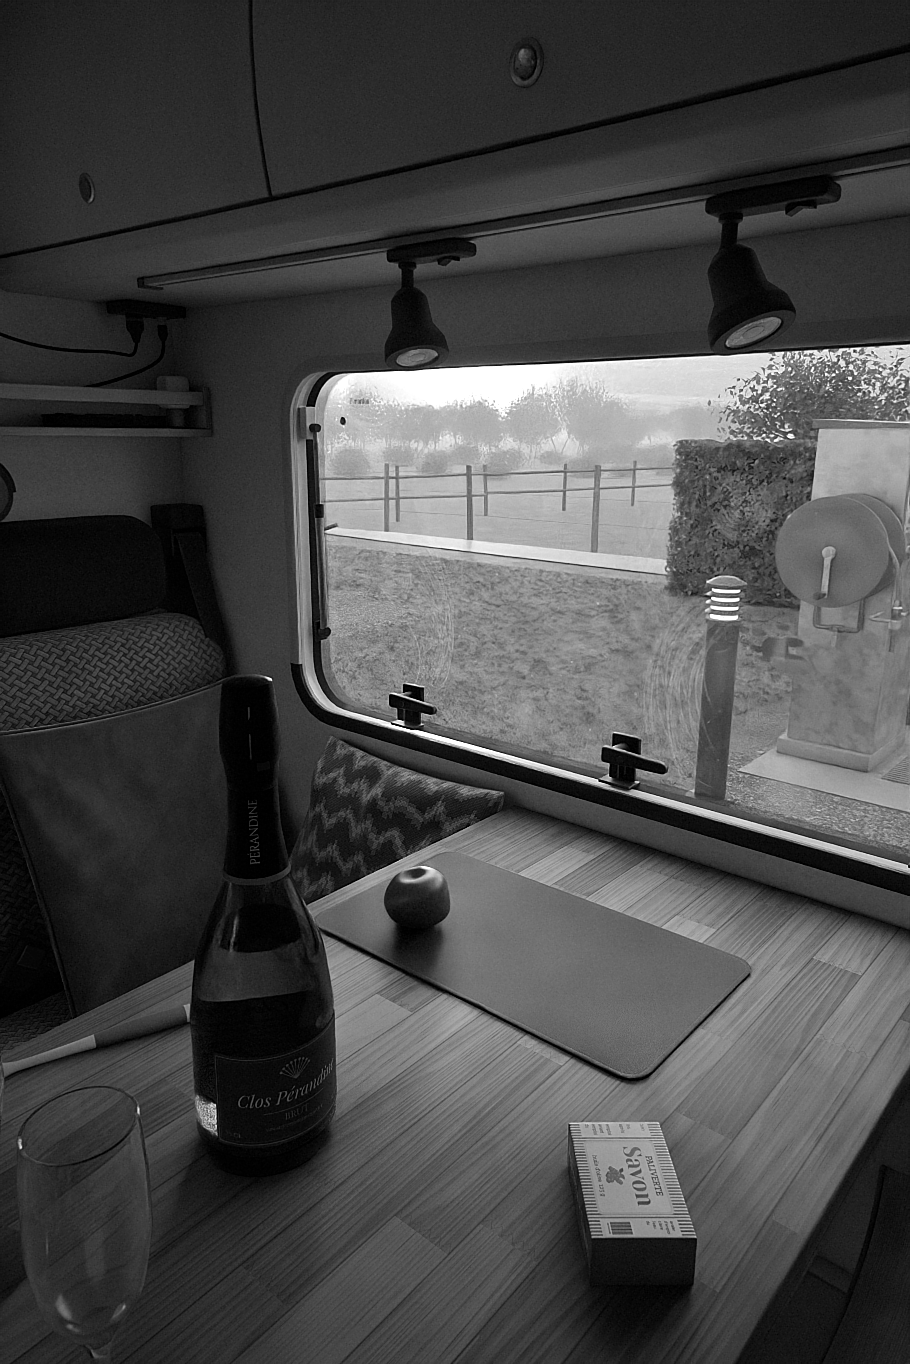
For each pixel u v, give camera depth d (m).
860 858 0.970
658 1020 0.786
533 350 1.089
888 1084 0.718
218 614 1.560
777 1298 0.548
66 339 1.396
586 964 0.866
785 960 0.881
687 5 0.619
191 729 1.437
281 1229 0.585
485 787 1.273
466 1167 0.633
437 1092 0.703
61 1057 0.740
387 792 1.274
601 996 0.818
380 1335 0.519
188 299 1.368
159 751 1.392
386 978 0.847
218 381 1.473
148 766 1.372
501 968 0.858
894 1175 0.941
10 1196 0.611
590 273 1.031
